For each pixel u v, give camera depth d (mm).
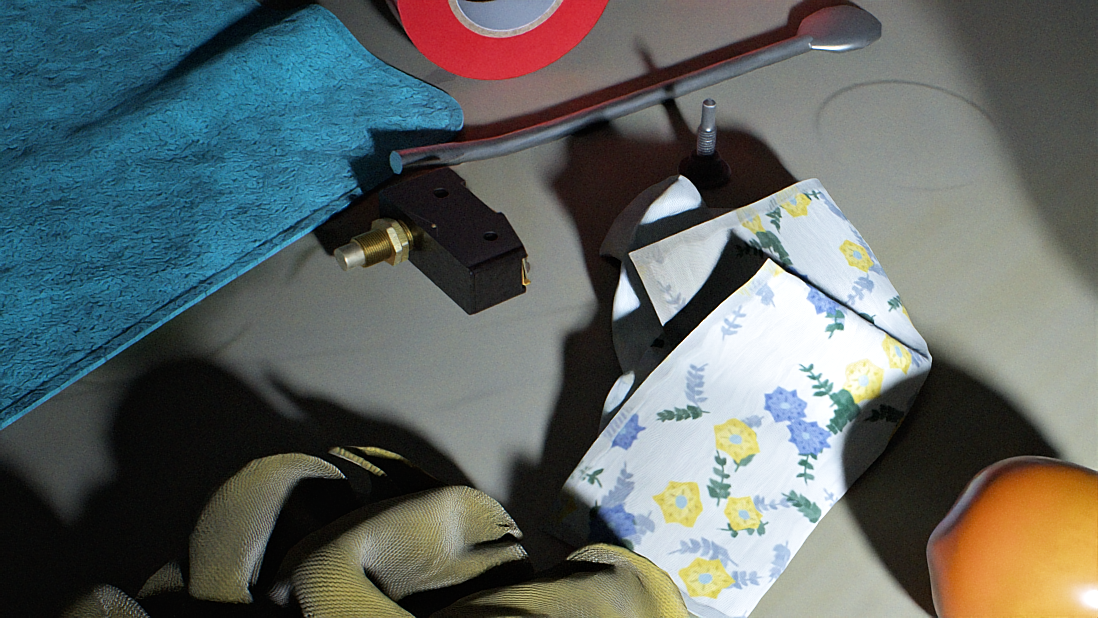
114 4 651
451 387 542
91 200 575
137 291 549
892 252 613
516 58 649
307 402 530
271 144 606
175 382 529
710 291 542
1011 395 570
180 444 512
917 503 533
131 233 567
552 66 662
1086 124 680
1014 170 654
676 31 689
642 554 494
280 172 597
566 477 522
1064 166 660
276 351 543
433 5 619
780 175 634
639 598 461
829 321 528
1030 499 460
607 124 642
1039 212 638
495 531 482
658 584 458
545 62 657
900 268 607
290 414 526
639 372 527
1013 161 658
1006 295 604
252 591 458
